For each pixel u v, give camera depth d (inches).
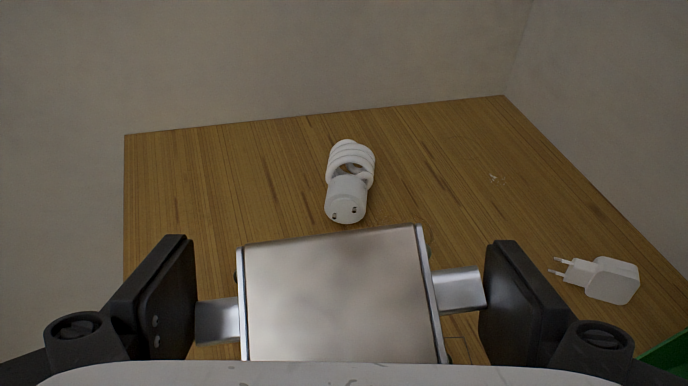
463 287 5.64
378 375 3.07
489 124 29.60
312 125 28.25
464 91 31.36
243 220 22.44
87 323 4.11
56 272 31.24
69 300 33.09
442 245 22.16
